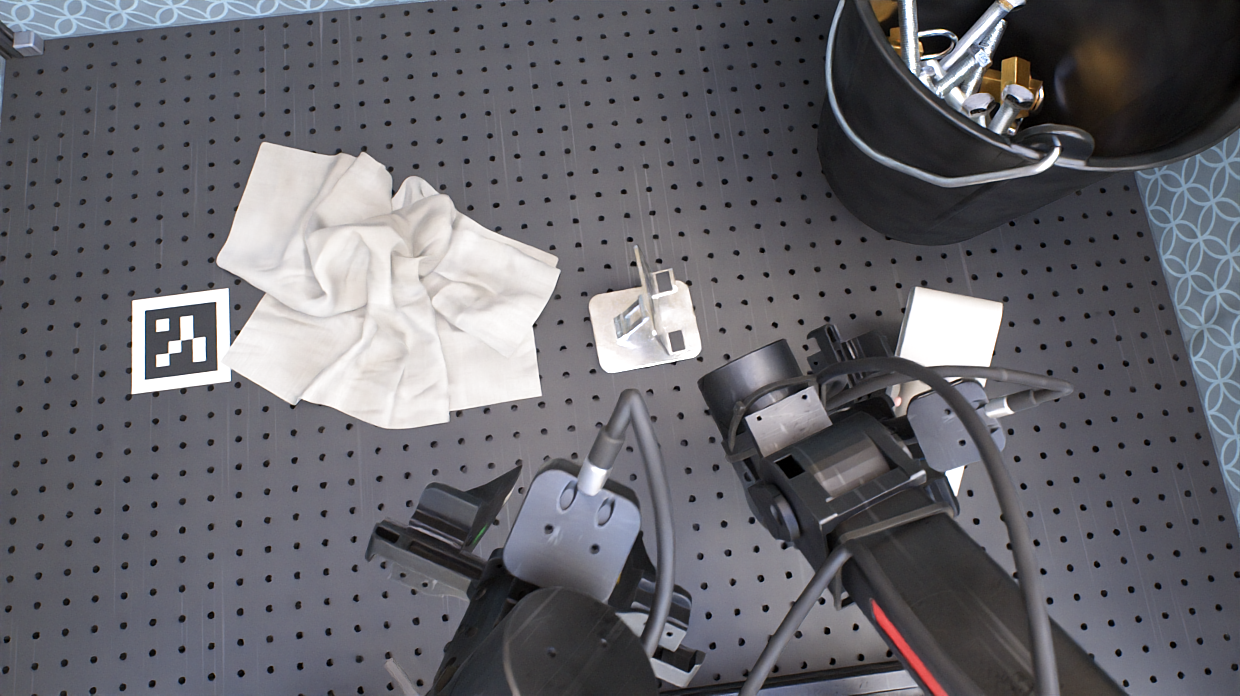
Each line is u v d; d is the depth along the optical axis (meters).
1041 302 0.755
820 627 0.682
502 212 0.768
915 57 0.706
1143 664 0.678
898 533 0.361
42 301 0.740
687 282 0.762
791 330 0.744
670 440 0.718
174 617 0.676
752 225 0.769
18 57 0.799
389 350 0.725
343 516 0.698
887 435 0.402
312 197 0.766
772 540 0.699
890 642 0.358
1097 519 0.707
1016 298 0.755
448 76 0.803
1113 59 0.672
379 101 0.795
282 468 0.707
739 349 0.739
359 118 0.790
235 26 0.813
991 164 0.545
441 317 0.741
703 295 0.751
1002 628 0.313
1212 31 0.578
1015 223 0.774
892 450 0.393
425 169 0.778
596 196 0.784
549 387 0.728
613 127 0.792
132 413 0.717
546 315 0.744
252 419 0.717
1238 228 0.671
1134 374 0.739
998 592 0.325
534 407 0.724
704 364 0.735
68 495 0.698
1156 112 0.611
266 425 0.716
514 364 0.731
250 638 0.673
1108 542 0.702
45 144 0.779
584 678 0.259
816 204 0.775
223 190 0.770
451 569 0.385
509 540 0.314
